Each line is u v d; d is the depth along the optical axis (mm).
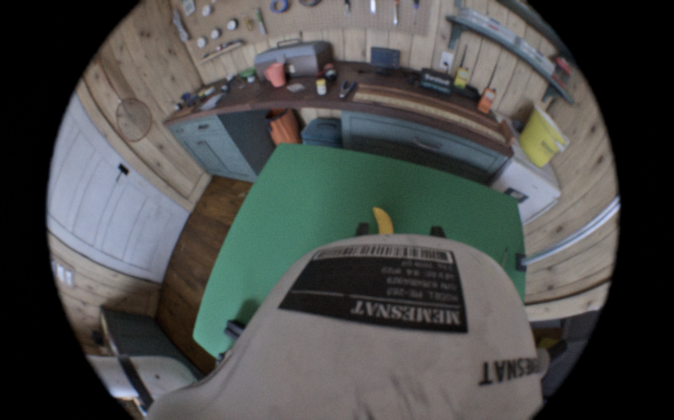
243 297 386
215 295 389
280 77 652
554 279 329
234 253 443
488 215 420
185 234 1400
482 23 209
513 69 365
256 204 510
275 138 1239
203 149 1187
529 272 563
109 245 558
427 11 361
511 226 390
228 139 971
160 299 1078
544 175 424
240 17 530
